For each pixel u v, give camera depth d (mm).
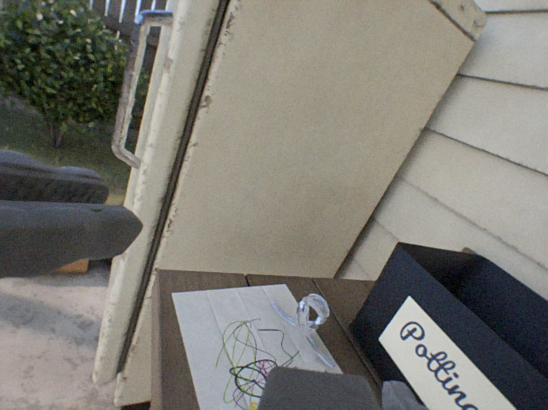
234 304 354
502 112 639
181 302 324
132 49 474
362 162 710
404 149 741
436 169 746
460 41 636
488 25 703
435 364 287
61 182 109
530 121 590
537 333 395
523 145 590
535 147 572
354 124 644
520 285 422
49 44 1770
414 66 625
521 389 226
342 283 500
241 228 675
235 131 550
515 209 584
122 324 688
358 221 819
